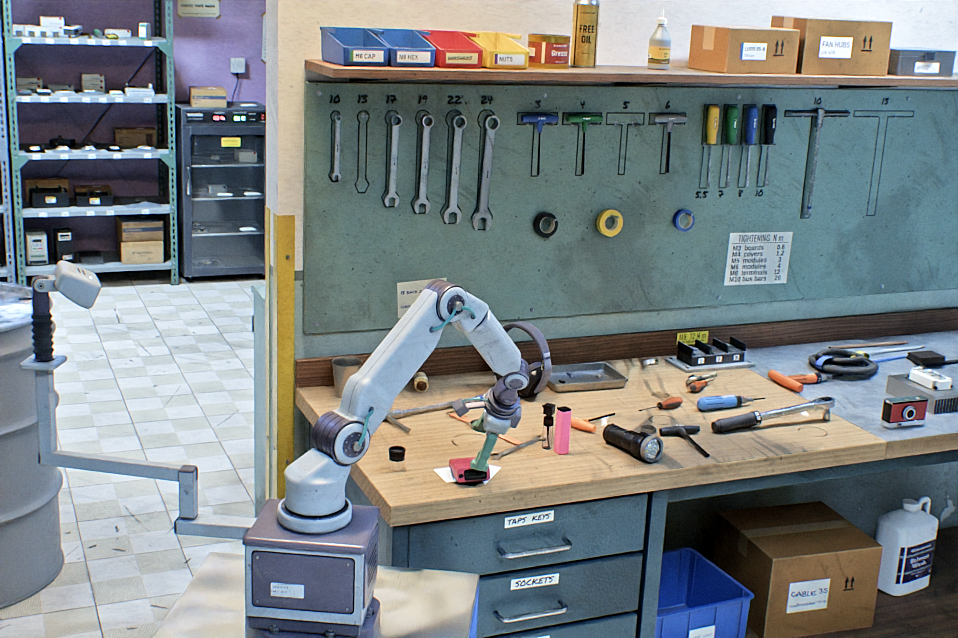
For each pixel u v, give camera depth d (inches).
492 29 115.66
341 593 78.46
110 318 260.62
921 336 144.71
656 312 131.55
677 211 126.95
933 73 128.49
